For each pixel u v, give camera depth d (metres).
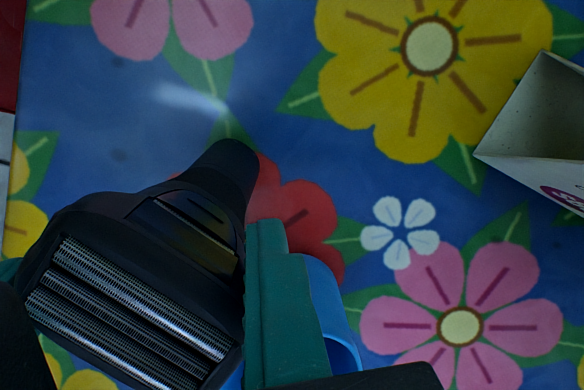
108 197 0.125
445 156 0.263
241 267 0.137
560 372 0.301
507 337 0.295
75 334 0.113
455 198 0.270
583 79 0.247
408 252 0.281
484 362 0.301
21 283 0.112
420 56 0.248
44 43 0.254
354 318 0.295
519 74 0.248
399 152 0.263
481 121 0.257
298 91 0.256
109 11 0.248
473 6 0.240
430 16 0.242
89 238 0.108
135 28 0.250
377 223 0.276
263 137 0.264
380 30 0.245
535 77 0.248
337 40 0.247
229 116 0.261
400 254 0.281
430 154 0.263
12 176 0.278
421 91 0.253
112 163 0.272
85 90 0.261
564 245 0.275
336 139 0.263
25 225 0.286
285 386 0.054
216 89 0.257
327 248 0.282
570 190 0.218
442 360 0.302
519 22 0.241
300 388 0.053
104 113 0.264
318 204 0.274
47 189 0.279
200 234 0.138
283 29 0.247
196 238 0.134
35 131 0.269
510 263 0.280
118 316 0.113
